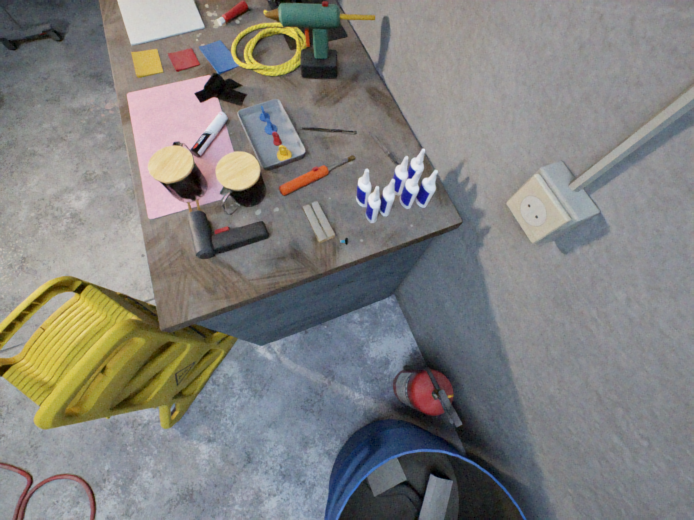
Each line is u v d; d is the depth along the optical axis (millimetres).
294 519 1257
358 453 1052
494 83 529
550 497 815
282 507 1269
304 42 919
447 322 1071
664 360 416
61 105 1945
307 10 744
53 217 1676
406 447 893
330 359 1479
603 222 431
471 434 1221
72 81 2017
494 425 992
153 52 904
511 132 530
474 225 725
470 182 684
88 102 1962
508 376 809
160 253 691
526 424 805
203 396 1400
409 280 1302
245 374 1440
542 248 552
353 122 846
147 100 839
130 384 894
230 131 817
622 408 506
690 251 348
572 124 426
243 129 821
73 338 806
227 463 1314
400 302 1548
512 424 877
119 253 1621
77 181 1760
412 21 686
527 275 612
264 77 890
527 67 461
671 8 297
